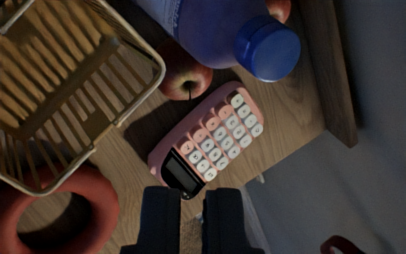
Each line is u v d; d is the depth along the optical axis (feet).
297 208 4.297
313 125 2.496
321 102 2.437
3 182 1.896
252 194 5.560
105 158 2.051
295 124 2.438
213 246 0.502
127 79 1.930
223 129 2.131
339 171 3.054
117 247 2.301
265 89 2.254
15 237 1.933
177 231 0.522
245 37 1.231
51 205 2.040
